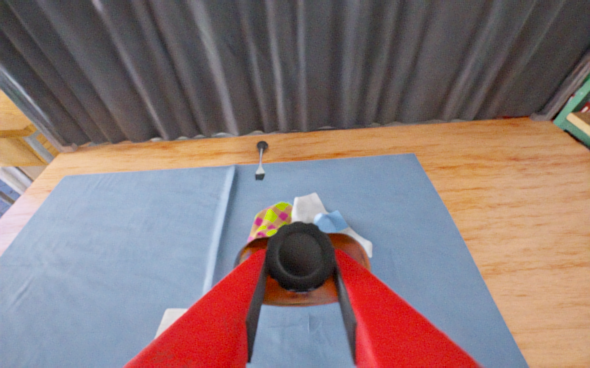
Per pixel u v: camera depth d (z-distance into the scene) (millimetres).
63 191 865
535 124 931
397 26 754
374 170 829
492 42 781
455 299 549
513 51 804
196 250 675
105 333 552
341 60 813
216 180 849
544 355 474
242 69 841
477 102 915
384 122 985
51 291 626
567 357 470
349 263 118
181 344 69
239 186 822
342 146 923
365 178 808
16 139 981
